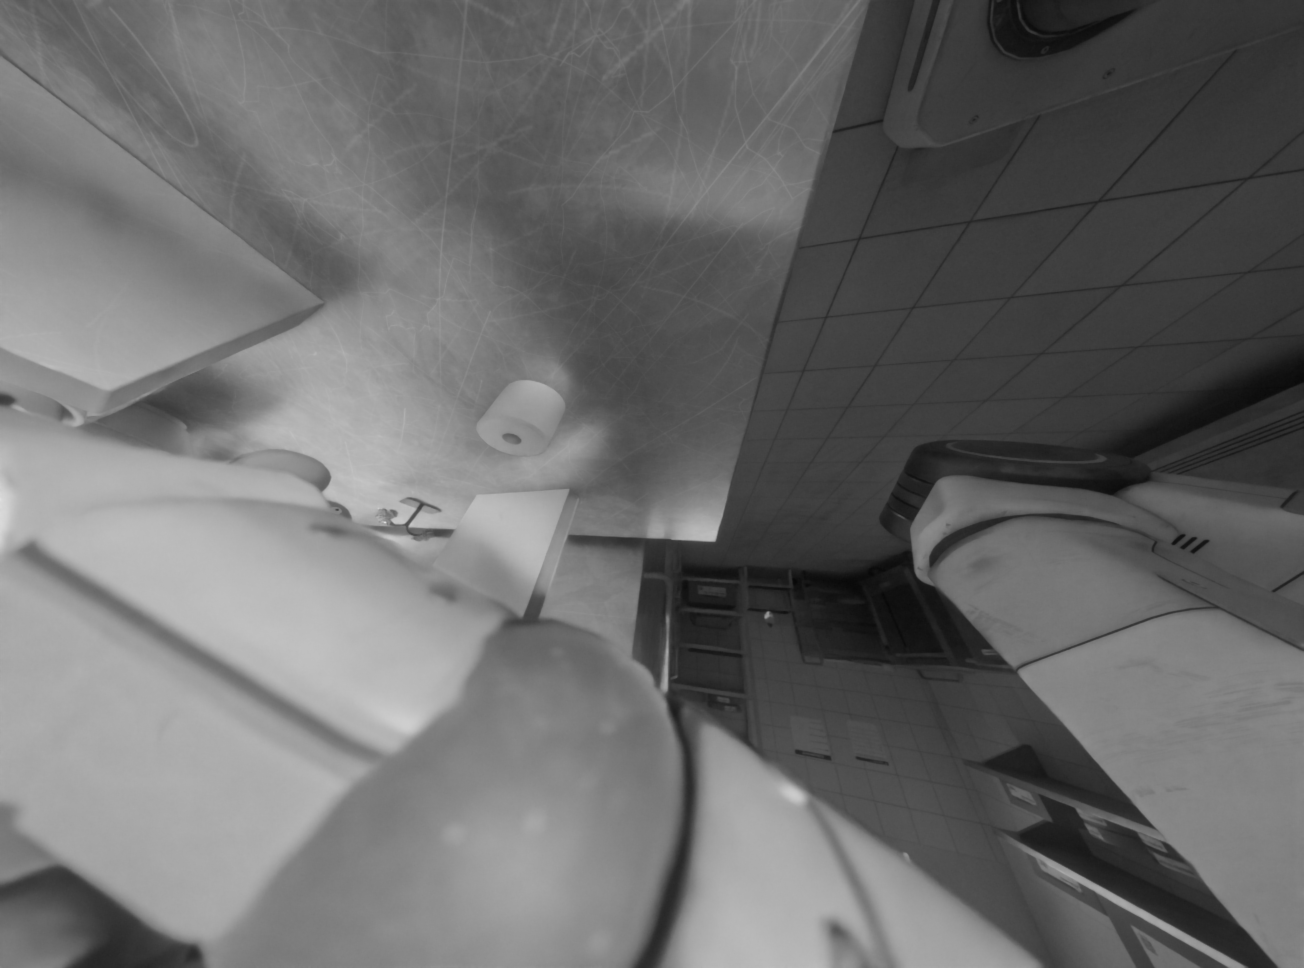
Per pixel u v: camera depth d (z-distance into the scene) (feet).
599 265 0.437
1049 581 0.364
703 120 0.308
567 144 0.335
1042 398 3.269
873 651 9.079
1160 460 3.113
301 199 0.409
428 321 0.552
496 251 0.437
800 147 0.317
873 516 6.023
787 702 8.599
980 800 6.872
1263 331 2.481
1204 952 3.286
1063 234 2.114
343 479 1.259
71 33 0.307
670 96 0.298
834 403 3.656
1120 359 2.814
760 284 0.434
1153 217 1.992
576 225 0.399
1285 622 0.254
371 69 0.305
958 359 3.000
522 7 0.265
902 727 7.878
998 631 0.386
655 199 0.366
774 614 10.219
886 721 8.004
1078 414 3.387
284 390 0.780
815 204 2.130
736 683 9.093
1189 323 2.494
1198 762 0.227
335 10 0.277
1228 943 3.341
